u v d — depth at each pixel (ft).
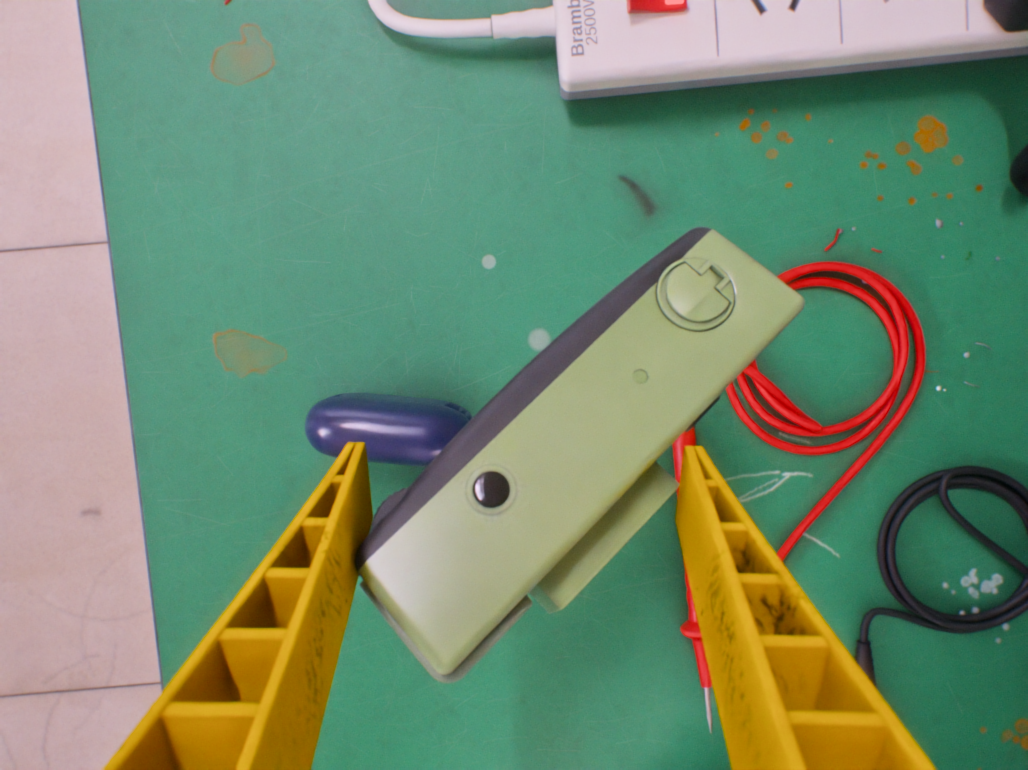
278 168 1.121
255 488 1.155
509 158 1.115
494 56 1.105
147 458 1.154
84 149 3.592
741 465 1.141
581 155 1.113
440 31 1.058
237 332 1.139
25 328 3.654
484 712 1.173
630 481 0.584
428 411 1.001
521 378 0.601
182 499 1.157
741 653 0.447
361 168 1.119
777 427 1.125
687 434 1.106
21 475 3.703
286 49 1.109
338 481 0.568
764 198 1.113
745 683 0.439
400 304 1.132
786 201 1.113
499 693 1.170
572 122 1.110
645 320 0.616
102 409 3.675
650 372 0.604
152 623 3.744
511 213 1.120
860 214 1.113
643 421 0.594
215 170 1.123
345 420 0.984
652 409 0.597
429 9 1.102
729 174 1.112
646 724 1.170
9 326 3.654
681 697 1.166
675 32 1.004
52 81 3.573
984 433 1.132
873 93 1.101
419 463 0.999
